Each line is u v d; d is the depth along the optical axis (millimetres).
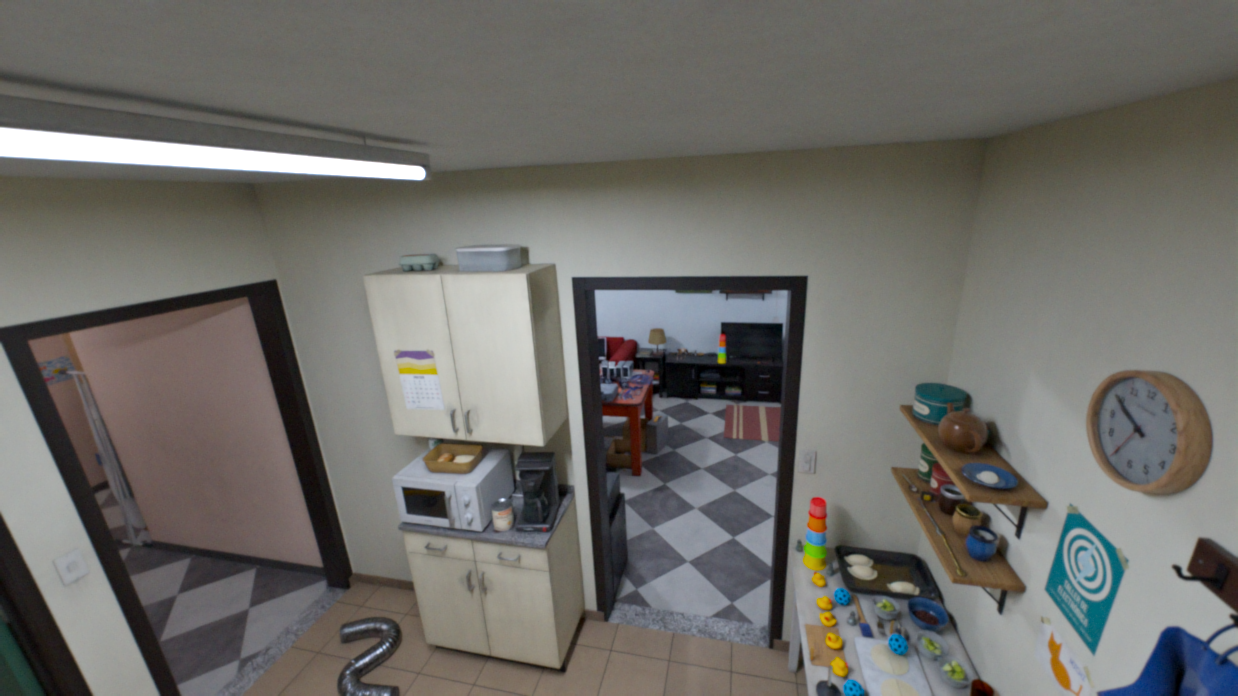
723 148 1732
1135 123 1089
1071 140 1300
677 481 4266
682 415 5567
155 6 399
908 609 1890
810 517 2148
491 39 510
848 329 2053
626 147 1572
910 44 589
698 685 2469
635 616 2895
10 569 1693
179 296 2180
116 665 1997
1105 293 1164
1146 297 1046
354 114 868
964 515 1630
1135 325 1073
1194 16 530
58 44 474
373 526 3070
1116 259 1133
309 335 2720
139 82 614
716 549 3420
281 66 573
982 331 1745
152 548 3676
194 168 1664
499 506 2336
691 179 2014
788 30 521
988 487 1427
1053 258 1361
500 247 2041
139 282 2036
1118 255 1127
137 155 687
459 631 2566
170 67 559
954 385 1957
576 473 2594
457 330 2106
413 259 2158
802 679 2478
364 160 1120
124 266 1985
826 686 1642
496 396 2164
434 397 2242
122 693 2019
